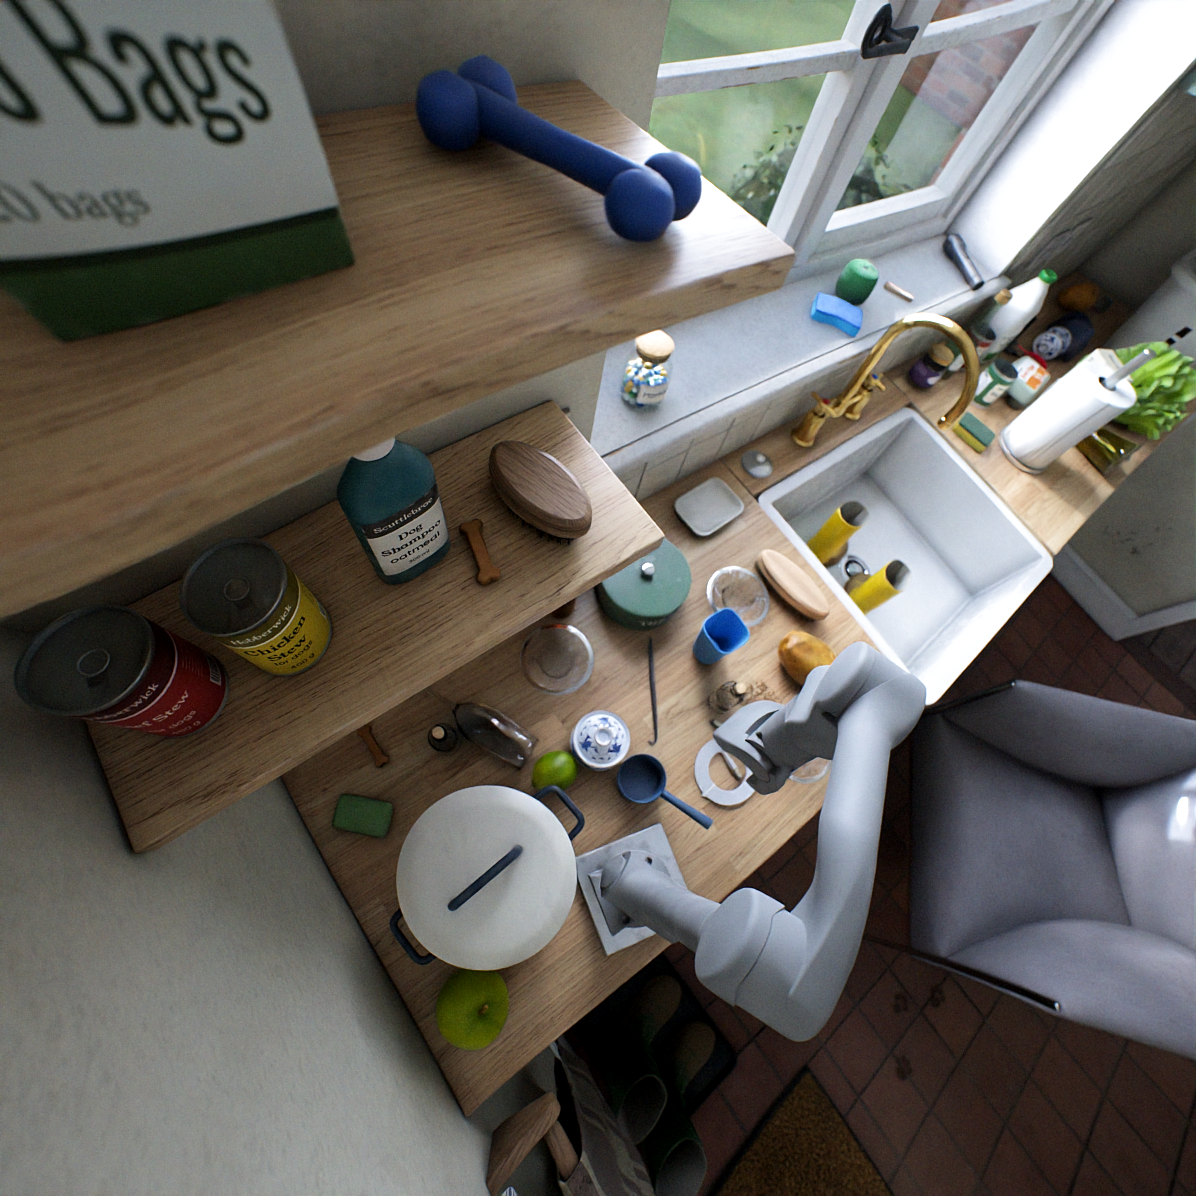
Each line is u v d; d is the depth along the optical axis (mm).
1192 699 2135
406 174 241
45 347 170
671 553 886
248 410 172
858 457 1252
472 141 245
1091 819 1319
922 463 1290
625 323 230
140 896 350
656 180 214
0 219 145
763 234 263
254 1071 356
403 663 451
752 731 648
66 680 307
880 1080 1400
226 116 150
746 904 309
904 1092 1398
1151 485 1850
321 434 177
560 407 620
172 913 367
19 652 376
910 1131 1365
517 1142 583
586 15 290
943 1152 1361
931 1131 1374
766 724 593
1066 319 1484
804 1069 1377
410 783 747
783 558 941
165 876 382
